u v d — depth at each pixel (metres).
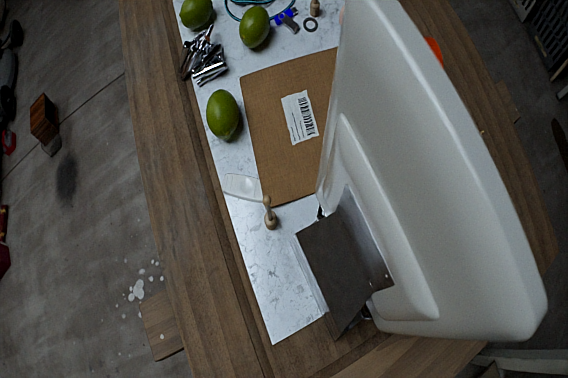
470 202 0.130
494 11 1.568
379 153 0.196
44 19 1.626
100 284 1.195
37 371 1.072
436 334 0.213
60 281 1.192
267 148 0.543
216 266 0.493
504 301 0.121
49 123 1.289
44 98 1.277
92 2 1.613
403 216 0.197
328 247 0.335
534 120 1.380
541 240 0.491
